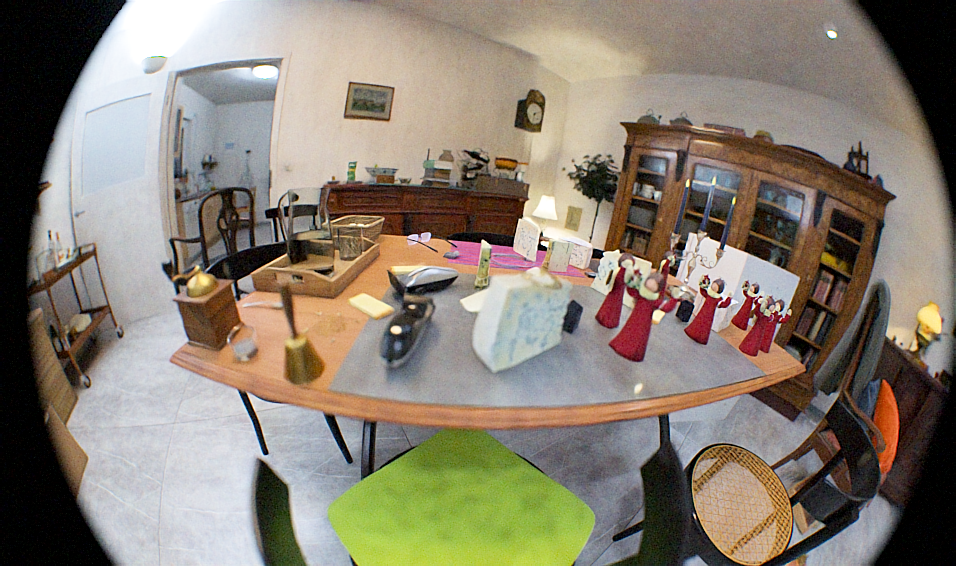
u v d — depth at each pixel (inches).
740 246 55.43
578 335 19.56
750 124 52.11
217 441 24.51
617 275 19.46
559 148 124.69
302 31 42.81
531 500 16.16
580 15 52.55
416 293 21.08
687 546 5.02
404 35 62.23
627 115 91.36
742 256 33.12
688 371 16.21
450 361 14.76
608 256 28.27
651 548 6.53
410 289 21.02
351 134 70.67
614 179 92.93
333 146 68.98
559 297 15.80
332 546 19.34
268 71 76.60
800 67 22.37
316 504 23.87
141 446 12.90
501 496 16.39
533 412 12.11
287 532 5.35
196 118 76.09
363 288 21.85
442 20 64.80
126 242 27.21
